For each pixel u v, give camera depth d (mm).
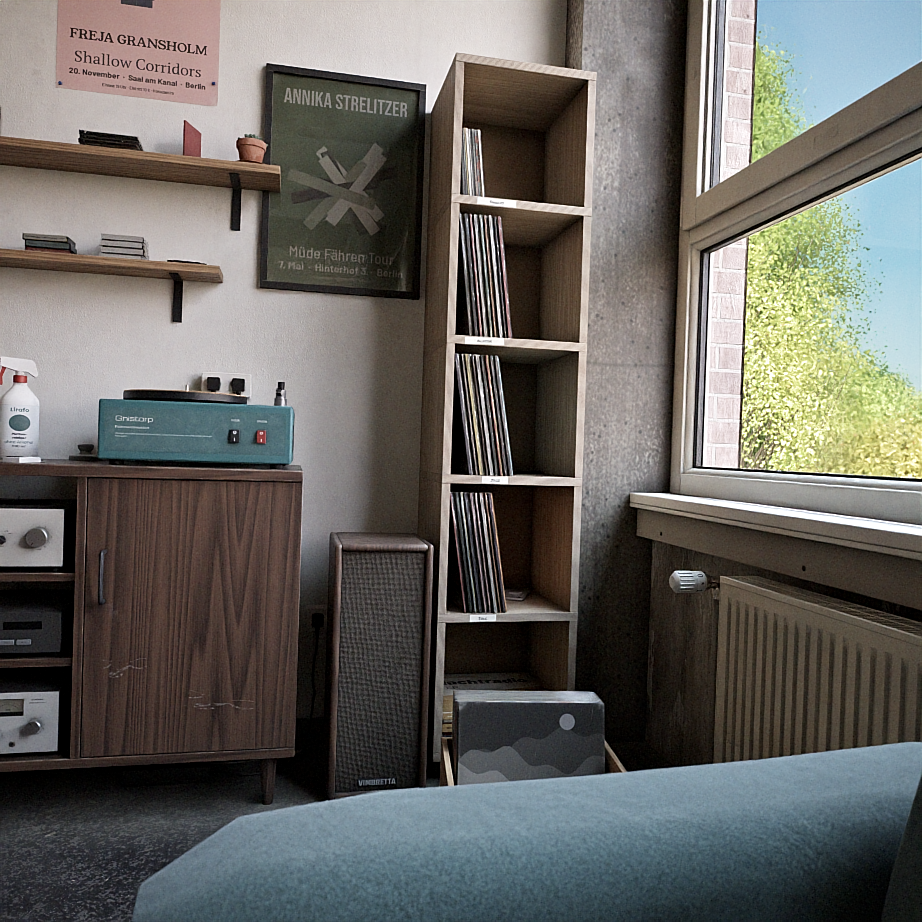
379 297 2313
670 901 576
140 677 1751
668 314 2350
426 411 2252
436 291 2152
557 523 2190
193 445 1809
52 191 2118
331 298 2283
